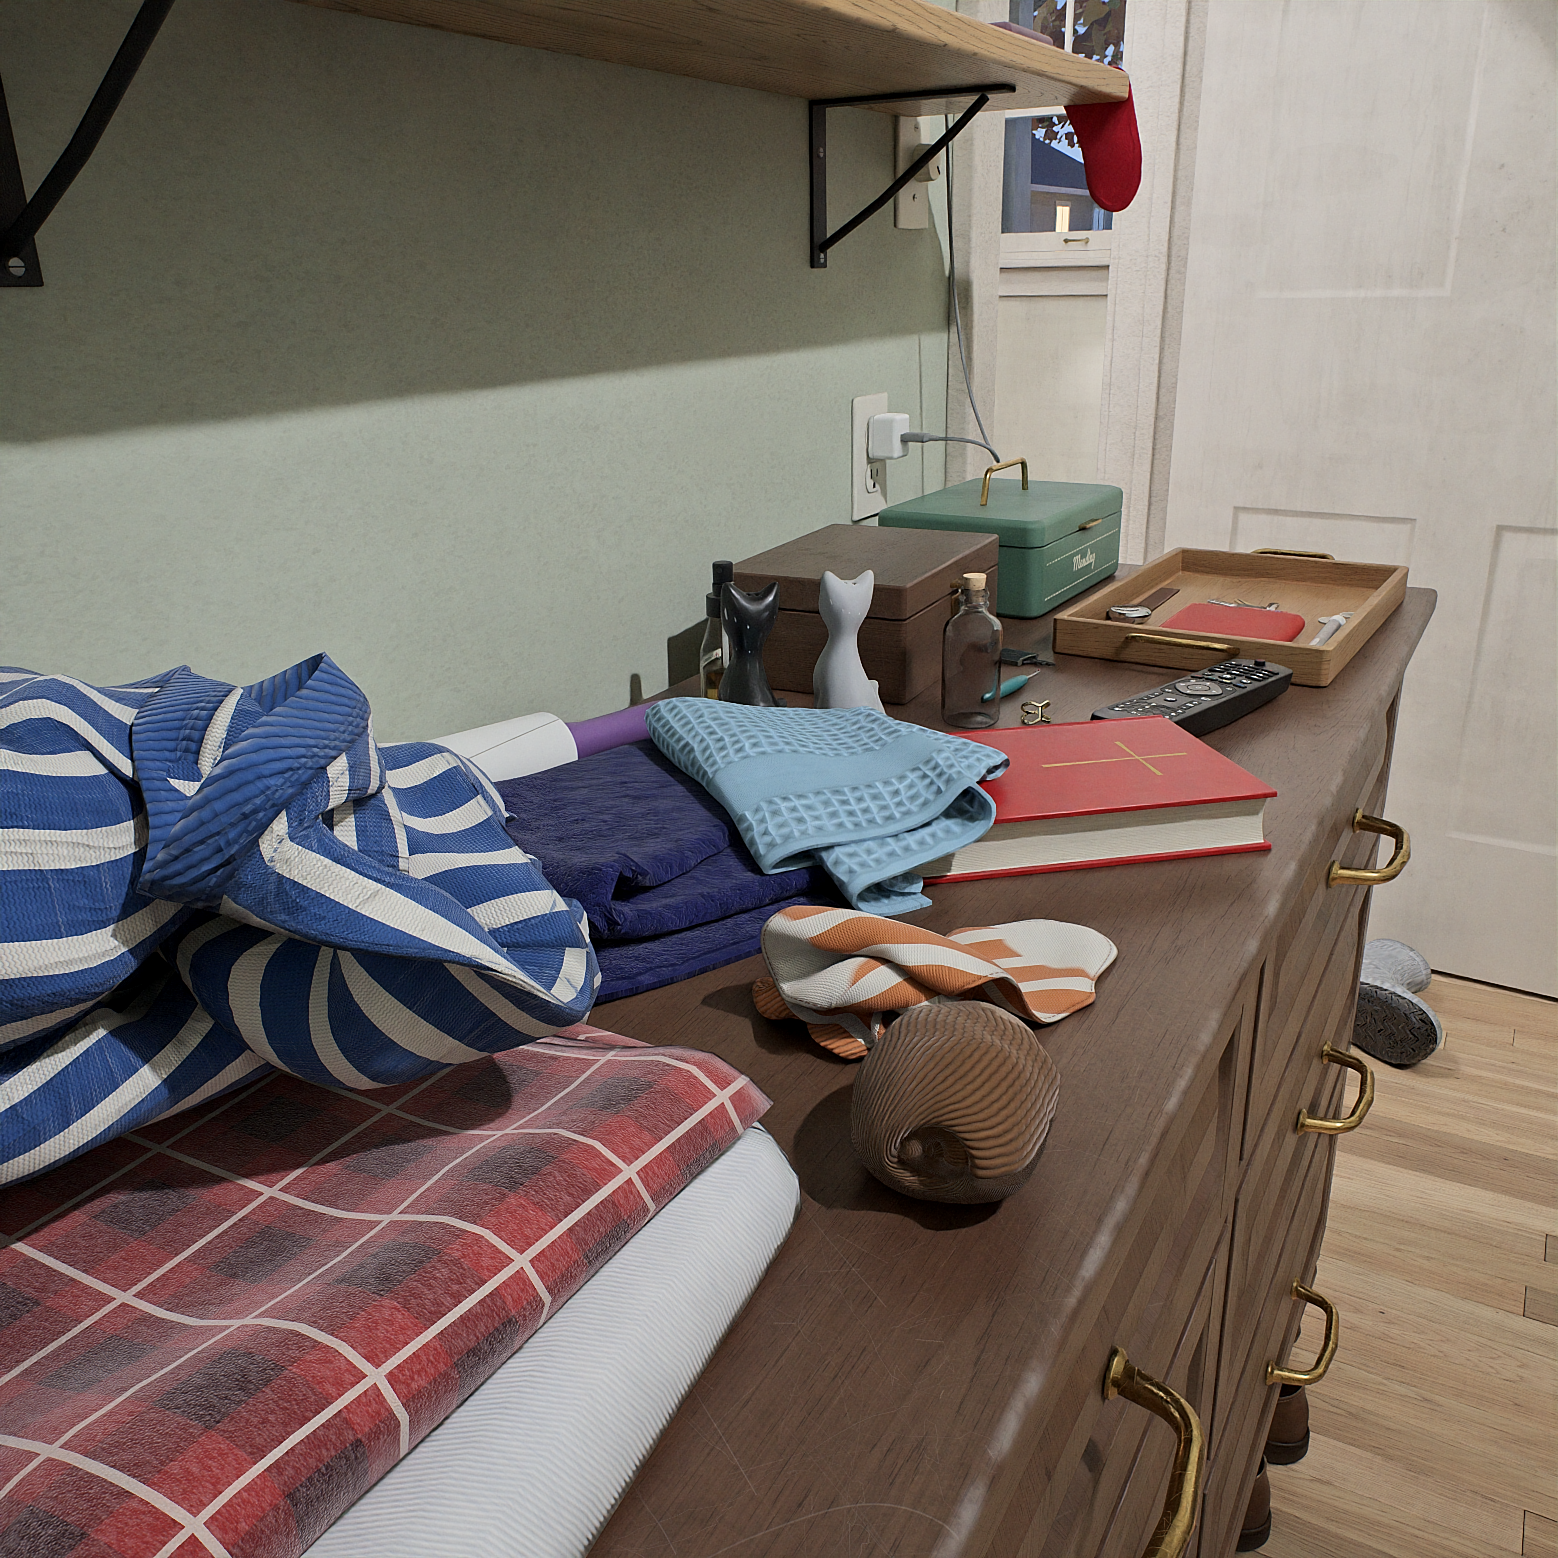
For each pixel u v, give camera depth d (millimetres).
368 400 771
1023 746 789
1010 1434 372
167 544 674
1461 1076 2059
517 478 889
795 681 1007
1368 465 2157
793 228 1142
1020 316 4702
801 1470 360
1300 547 2252
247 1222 364
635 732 873
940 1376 389
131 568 659
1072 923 651
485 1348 315
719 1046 555
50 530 621
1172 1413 536
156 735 349
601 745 848
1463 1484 1384
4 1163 325
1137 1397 547
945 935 642
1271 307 2165
